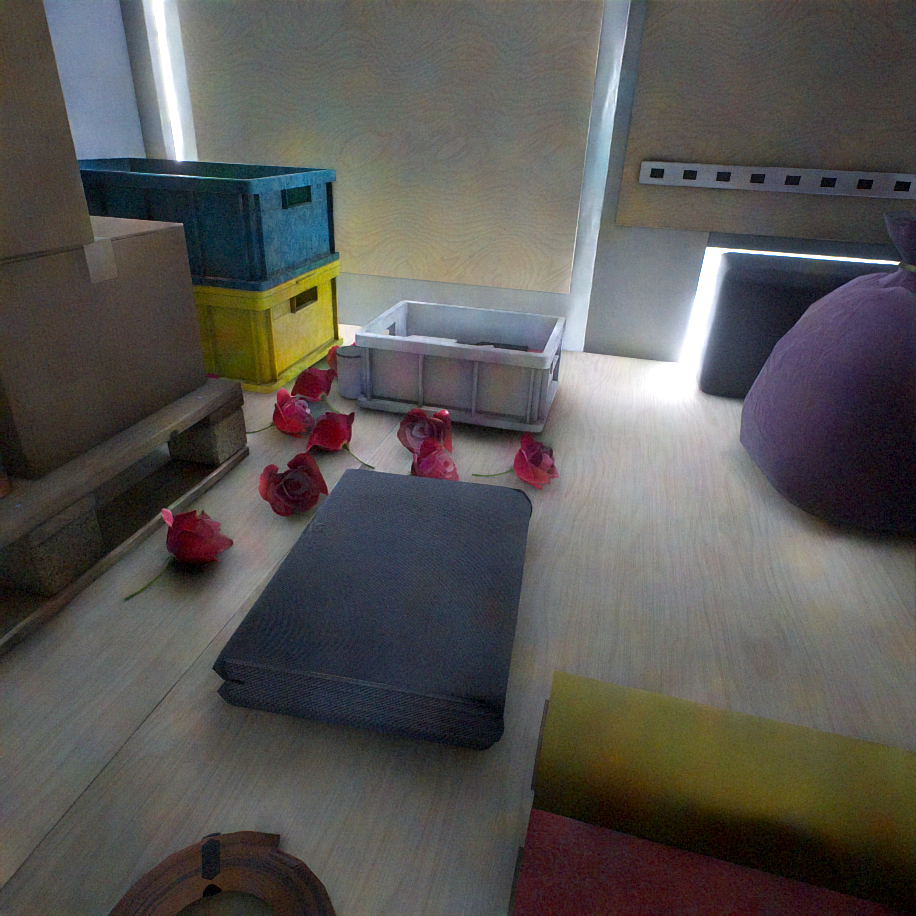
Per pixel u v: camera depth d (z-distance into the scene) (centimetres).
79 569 80.8
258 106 178.2
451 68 161.3
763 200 150.2
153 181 125.2
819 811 46.7
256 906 50.2
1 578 78.0
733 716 53.1
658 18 140.3
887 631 80.9
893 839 45.5
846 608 84.6
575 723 51.8
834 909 40.1
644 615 81.9
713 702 69.8
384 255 187.5
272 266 135.2
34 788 58.3
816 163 144.3
